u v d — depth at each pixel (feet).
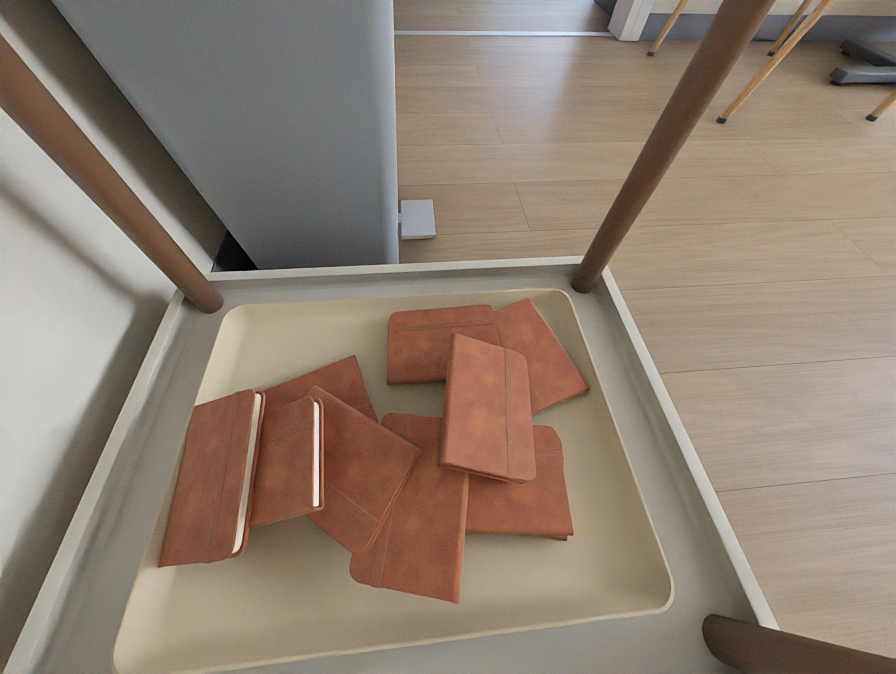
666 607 0.863
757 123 3.800
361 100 1.250
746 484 1.697
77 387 1.163
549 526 0.935
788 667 0.697
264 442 0.967
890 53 5.178
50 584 0.879
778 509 1.639
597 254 1.370
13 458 0.972
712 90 0.863
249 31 1.050
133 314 1.407
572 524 1.010
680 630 0.920
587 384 1.241
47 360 1.073
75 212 1.186
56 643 0.860
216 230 2.031
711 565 1.003
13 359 0.983
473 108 3.784
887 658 0.578
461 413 0.988
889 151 3.552
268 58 1.114
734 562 0.952
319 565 0.936
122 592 0.927
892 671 0.554
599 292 1.563
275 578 0.917
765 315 2.294
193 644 0.832
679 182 3.121
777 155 3.437
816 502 1.661
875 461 1.780
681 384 1.990
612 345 1.416
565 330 1.379
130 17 0.998
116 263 1.339
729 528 0.998
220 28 1.038
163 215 1.605
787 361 2.100
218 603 0.885
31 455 1.017
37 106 0.776
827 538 1.578
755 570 1.501
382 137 1.386
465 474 0.947
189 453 1.018
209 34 1.048
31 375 1.027
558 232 2.690
